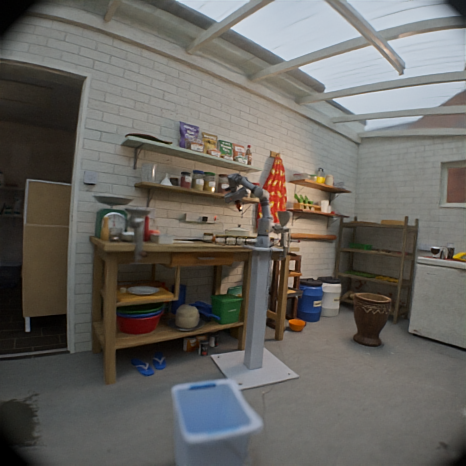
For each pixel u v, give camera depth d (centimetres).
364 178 391.2
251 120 272.4
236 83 254.5
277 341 245.3
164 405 144.0
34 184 206.8
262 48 245.5
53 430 111.2
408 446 117.5
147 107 208.6
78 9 168.0
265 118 283.5
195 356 205.5
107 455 103.6
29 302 209.4
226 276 268.8
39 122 364.5
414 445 117.7
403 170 346.5
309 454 115.1
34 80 239.1
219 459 87.1
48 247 216.7
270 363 200.5
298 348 233.2
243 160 246.9
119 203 176.0
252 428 88.3
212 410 114.1
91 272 193.9
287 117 303.2
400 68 172.3
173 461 106.0
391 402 156.6
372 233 379.4
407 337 268.9
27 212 205.3
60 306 225.5
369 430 131.5
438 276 255.4
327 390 170.1
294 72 274.4
